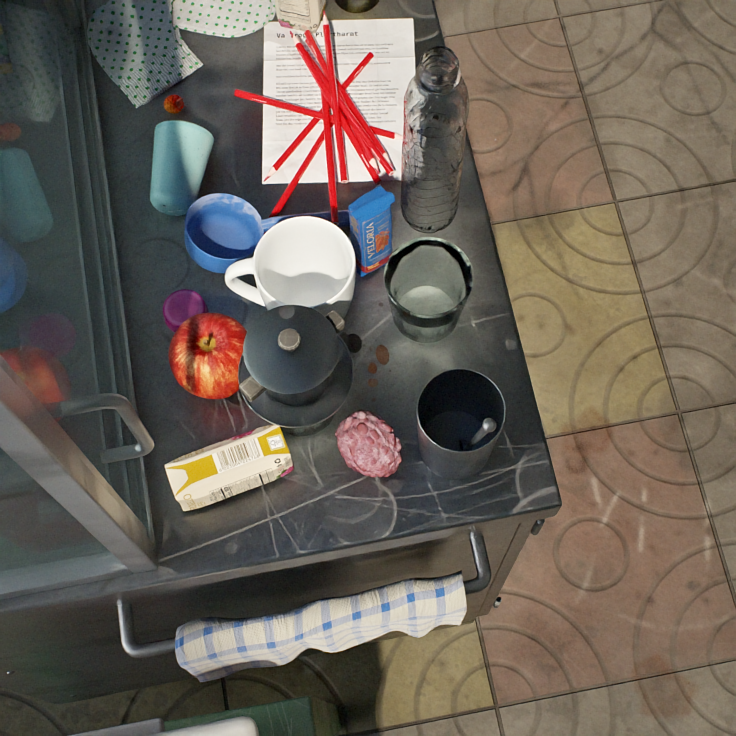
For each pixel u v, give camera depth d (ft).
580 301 6.521
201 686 5.827
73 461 2.389
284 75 3.798
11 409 1.974
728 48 7.084
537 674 5.826
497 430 3.187
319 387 3.049
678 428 6.258
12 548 3.274
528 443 3.361
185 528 3.288
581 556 6.027
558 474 6.179
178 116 3.753
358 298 3.525
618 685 5.803
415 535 3.287
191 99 3.774
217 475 3.183
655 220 6.689
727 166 6.804
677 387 6.338
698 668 5.826
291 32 3.714
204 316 3.274
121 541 2.889
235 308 3.519
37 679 4.592
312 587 3.912
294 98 3.768
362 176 3.666
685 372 6.368
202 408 3.410
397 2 3.894
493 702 5.782
